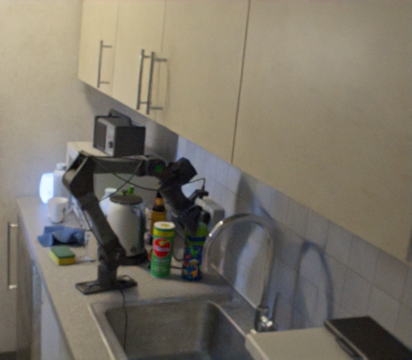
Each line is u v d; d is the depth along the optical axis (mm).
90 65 2439
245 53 1173
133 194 2154
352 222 867
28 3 2535
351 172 869
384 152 801
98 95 2766
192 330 1888
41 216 2497
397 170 777
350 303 1422
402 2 759
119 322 1785
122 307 1780
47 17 2582
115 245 1854
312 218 1572
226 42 1252
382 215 806
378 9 804
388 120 792
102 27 2253
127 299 1834
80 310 1729
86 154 1733
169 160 2571
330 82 913
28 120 2674
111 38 2127
